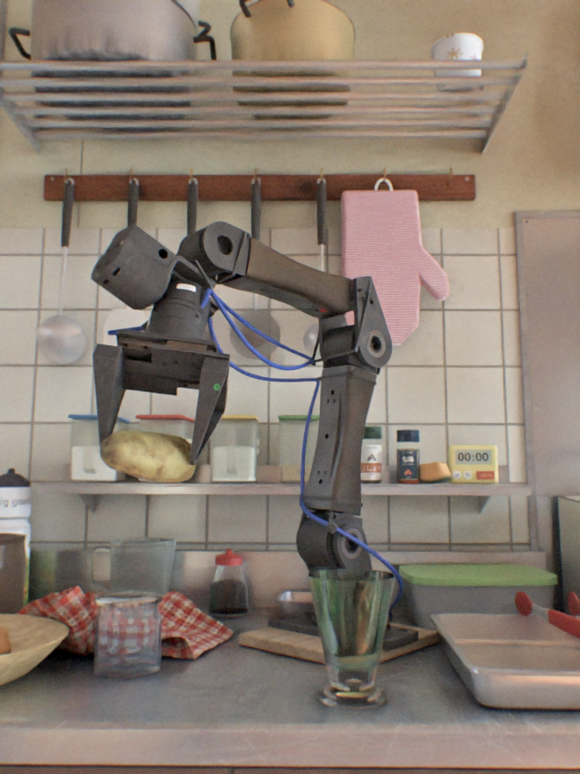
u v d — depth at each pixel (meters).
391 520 1.149
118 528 1.150
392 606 0.944
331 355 0.947
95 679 0.721
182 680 0.719
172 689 0.689
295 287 0.861
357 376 0.911
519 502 1.152
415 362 1.190
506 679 0.629
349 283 0.921
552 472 1.157
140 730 0.586
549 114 1.258
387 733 0.585
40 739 0.586
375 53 1.279
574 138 1.251
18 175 1.247
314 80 1.051
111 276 0.712
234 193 1.222
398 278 1.162
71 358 1.161
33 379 1.190
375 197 1.185
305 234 1.226
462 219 1.229
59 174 1.247
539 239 1.219
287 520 1.150
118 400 0.705
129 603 0.736
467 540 1.144
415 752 0.582
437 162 1.245
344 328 0.944
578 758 0.581
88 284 1.215
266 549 1.143
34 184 1.244
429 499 1.154
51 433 1.175
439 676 0.738
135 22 1.010
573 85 1.266
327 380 0.933
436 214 1.230
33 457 1.169
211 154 1.251
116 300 1.210
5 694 0.671
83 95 1.095
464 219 1.229
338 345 0.934
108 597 0.751
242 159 1.249
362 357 0.909
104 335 1.152
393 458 1.165
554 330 1.194
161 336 0.702
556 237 1.219
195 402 1.182
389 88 1.268
